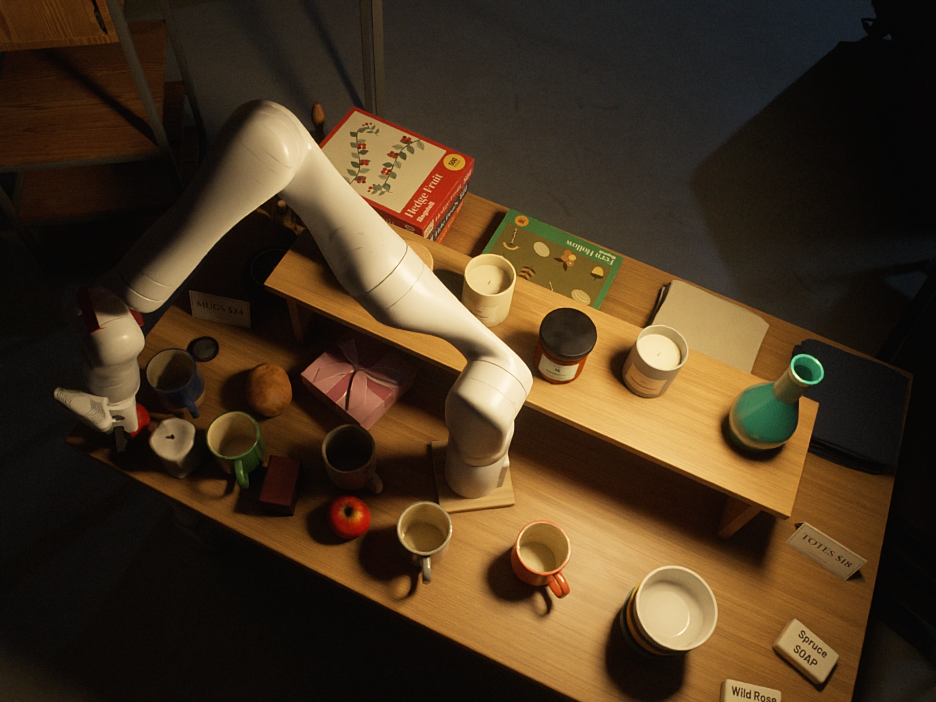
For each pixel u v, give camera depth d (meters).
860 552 1.275
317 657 1.826
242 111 0.831
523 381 1.022
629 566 1.240
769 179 2.694
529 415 1.361
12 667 1.763
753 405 1.069
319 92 2.754
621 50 2.979
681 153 2.726
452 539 1.242
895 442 1.314
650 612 1.121
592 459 1.328
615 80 2.891
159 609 1.853
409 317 0.940
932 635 1.927
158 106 2.027
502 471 1.215
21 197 2.126
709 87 2.910
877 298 2.469
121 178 2.178
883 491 1.333
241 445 1.290
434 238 1.448
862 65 3.045
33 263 2.318
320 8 2.983
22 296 2.258
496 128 2.723
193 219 0.855
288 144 0.821
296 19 2.942
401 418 1.341
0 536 1.910
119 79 2.068
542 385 1.177
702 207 2.607
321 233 0.920
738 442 1.126
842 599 1.234
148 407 1.319
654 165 2.688
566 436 1.346
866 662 1.900
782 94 2.921
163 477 1.260
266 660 1.814
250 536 1.223
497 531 1.254
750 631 1.200
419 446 1.318
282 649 1.829
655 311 1.458
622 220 2.554
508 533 1.254
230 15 2.931
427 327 0.966
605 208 2.575
